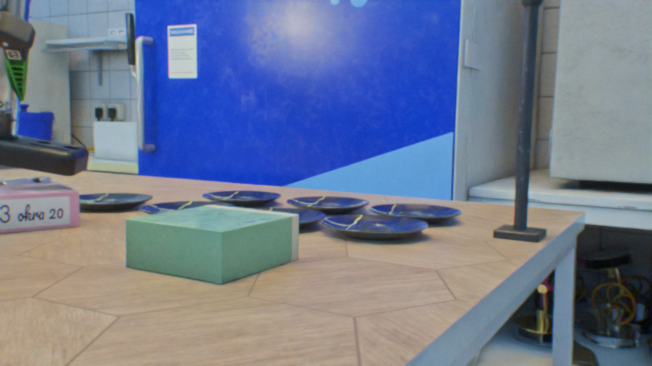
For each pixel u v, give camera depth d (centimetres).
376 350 43.5
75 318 49.9
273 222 66.3
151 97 188.0
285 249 68.6
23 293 56.9
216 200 111.2
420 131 144.9
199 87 178.2
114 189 138.8
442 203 123.0
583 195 137.6
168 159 186.4
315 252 75.0
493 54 162.4
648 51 136.6
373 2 148.7
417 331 47.6
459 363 55.3
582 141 144.2
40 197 87.4
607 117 141.3
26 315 50.7
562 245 95.1
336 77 155.2
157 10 184.1
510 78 179.4
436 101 142.4
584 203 137.1
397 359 42.0
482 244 82.1
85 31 334.5
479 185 155.7
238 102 171.5
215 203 105.9
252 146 170.2
